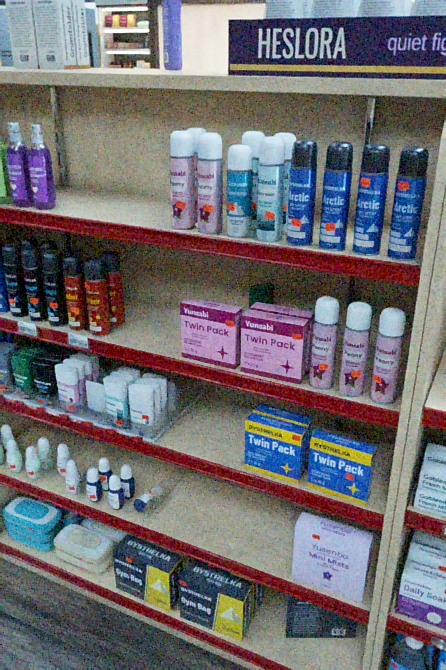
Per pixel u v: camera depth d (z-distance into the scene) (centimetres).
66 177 162.5
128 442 151.1
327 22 109.3
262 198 112.0
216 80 120.8
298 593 144.6
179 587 165.7
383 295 136.4
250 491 174.3
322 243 110.4
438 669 148.5
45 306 151.3
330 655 160.0
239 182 112.9
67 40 152.7
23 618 184.4
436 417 111.3
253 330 123.5
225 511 166.7
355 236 107.6
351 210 132.3
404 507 120.9
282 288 147.1
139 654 173.5
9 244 148.2
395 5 115.1
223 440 149.0
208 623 166.4
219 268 152.9
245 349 126.1
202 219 119.2
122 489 165.6
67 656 172.9
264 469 136.6
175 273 159.5
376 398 117.2
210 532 159.4
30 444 194.7
